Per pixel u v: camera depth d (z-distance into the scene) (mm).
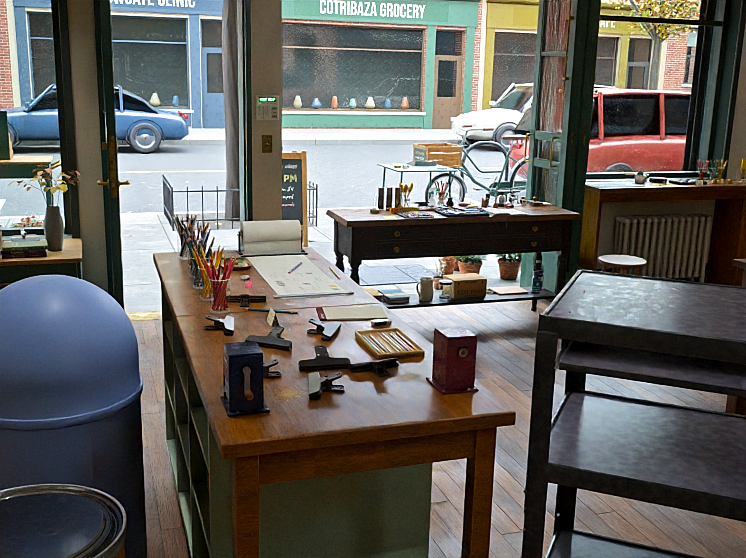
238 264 3139
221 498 2133
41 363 2105
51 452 2155
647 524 3176
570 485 2116
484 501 1939
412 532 2338
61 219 4959
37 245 4812
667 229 6552
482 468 1916
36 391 2110
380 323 2478
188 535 2815
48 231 4929
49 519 1851
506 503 3304
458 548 2982
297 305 2670
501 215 5351
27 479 2162
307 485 2202
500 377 4682
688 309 2159
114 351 2223
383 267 7221
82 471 2202
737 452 2235
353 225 5035
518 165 10076
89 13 5101
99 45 5160
